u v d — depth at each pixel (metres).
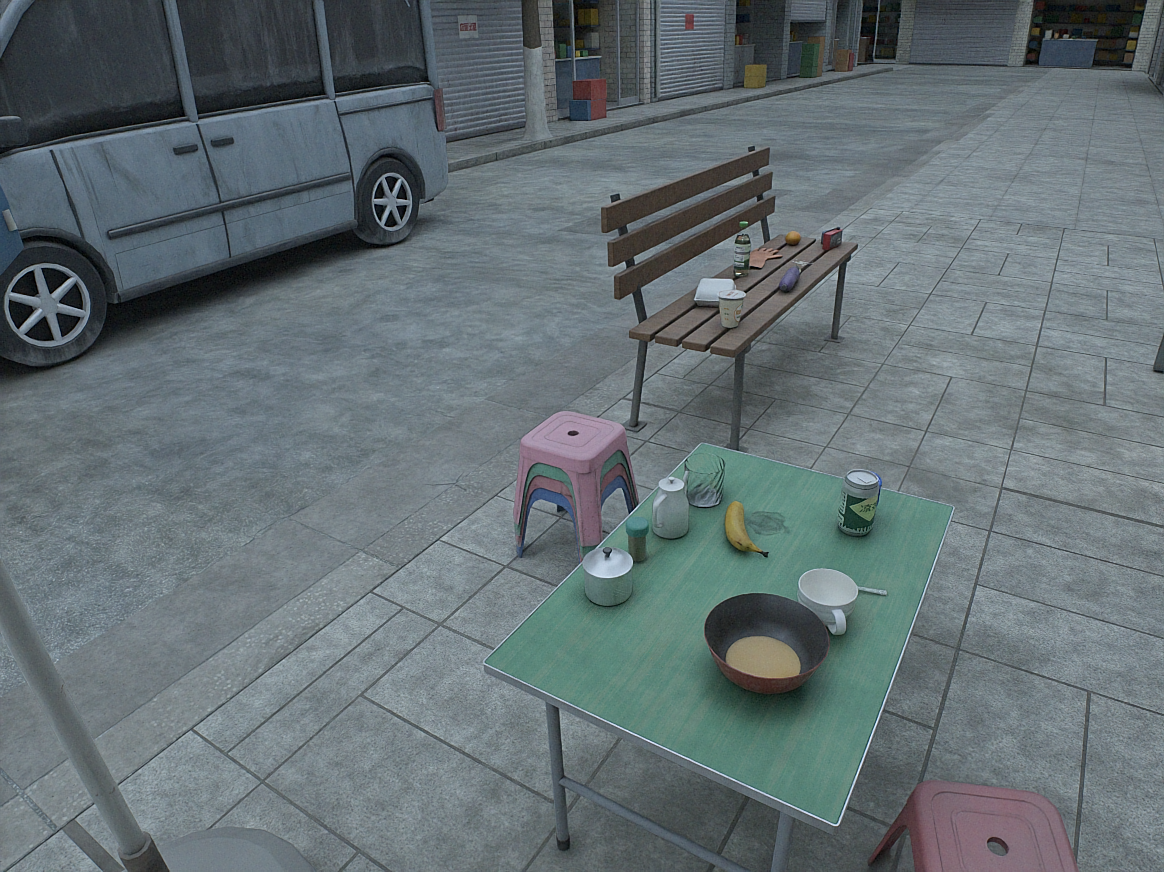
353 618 2.007
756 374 3.301
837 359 3.417
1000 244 5.076
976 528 2.257
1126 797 1.441
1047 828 1.141
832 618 1.172
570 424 2.147
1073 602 1.949
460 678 1.809
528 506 2.137
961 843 1.129
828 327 3.774
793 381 3.225
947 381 3.175
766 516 1.487
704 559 1.376
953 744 1.581
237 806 1.509
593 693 1.107
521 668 1.156
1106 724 1.600
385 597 2.081
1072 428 2.780
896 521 1.455
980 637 1.856
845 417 2.922
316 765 1.596
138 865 1.042
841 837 1.409
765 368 3.355
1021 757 1.542
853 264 4.733
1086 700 1.664
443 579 2.141
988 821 1.159
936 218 5.779
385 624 1.985
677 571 1.348
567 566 2.175
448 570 2.176
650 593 1.299
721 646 1.150
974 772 1.517
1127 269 4.520
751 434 2.826
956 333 3.654
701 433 2.846
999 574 2.064
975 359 3.370
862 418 2.906
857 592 1.183
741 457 1.691
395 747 1.634
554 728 1.251
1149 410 2.882
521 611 2.012
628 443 2.798
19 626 0.842
